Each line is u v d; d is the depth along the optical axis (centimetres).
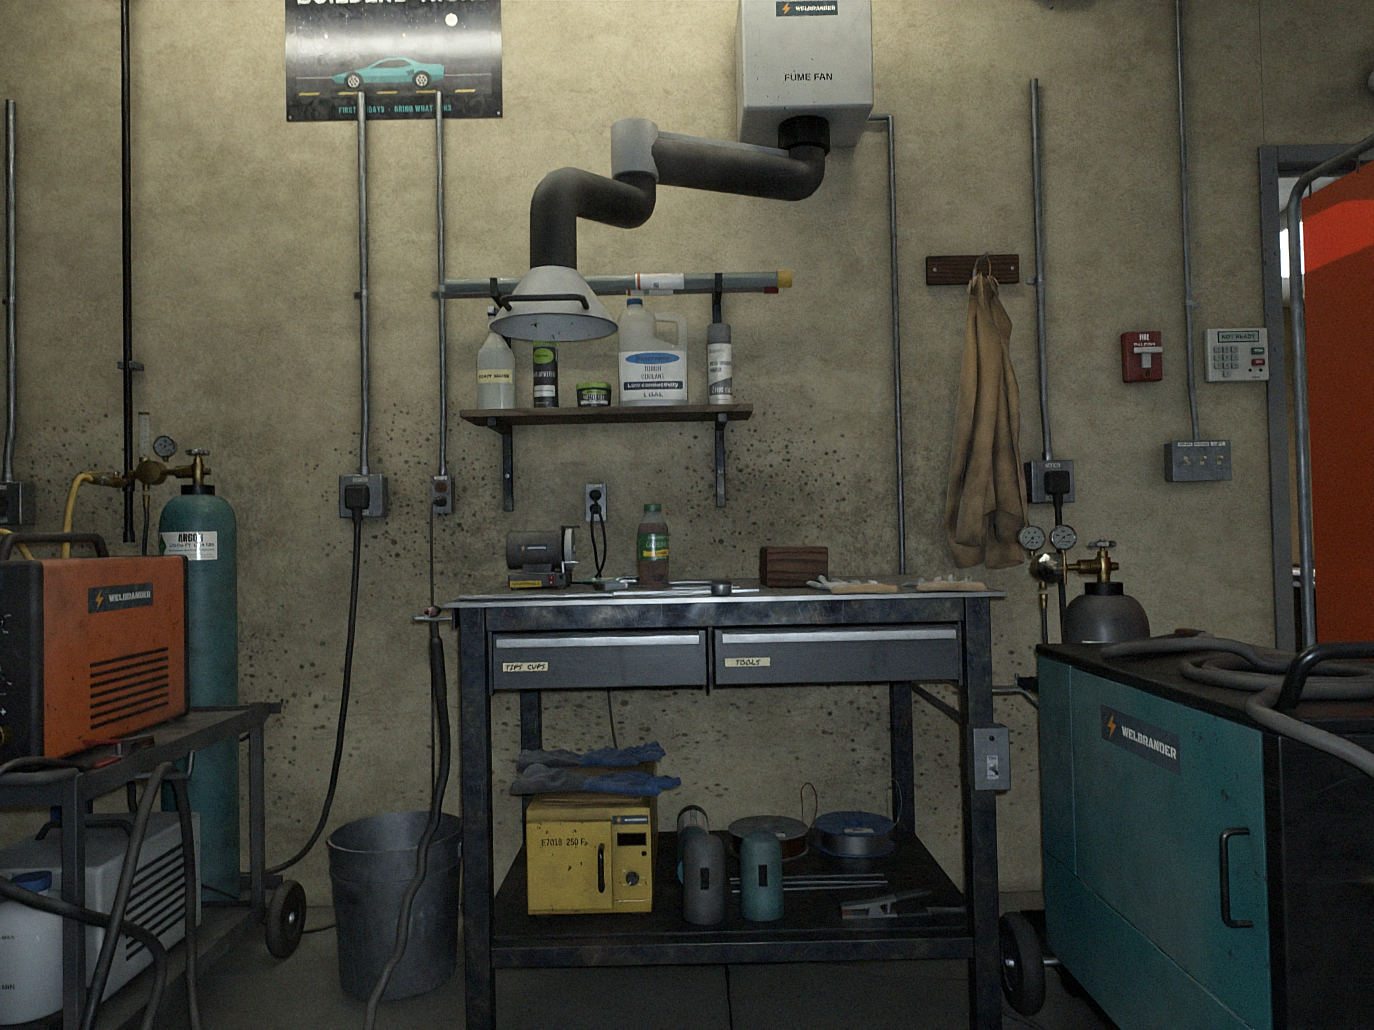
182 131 265.6
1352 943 114.0
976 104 266.0
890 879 212.0
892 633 180.4
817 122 244.2
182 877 202.5
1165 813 142.0
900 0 266.6
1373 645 116.0
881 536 263.0
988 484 244.1
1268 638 262.4
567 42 266.3
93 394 263.8
